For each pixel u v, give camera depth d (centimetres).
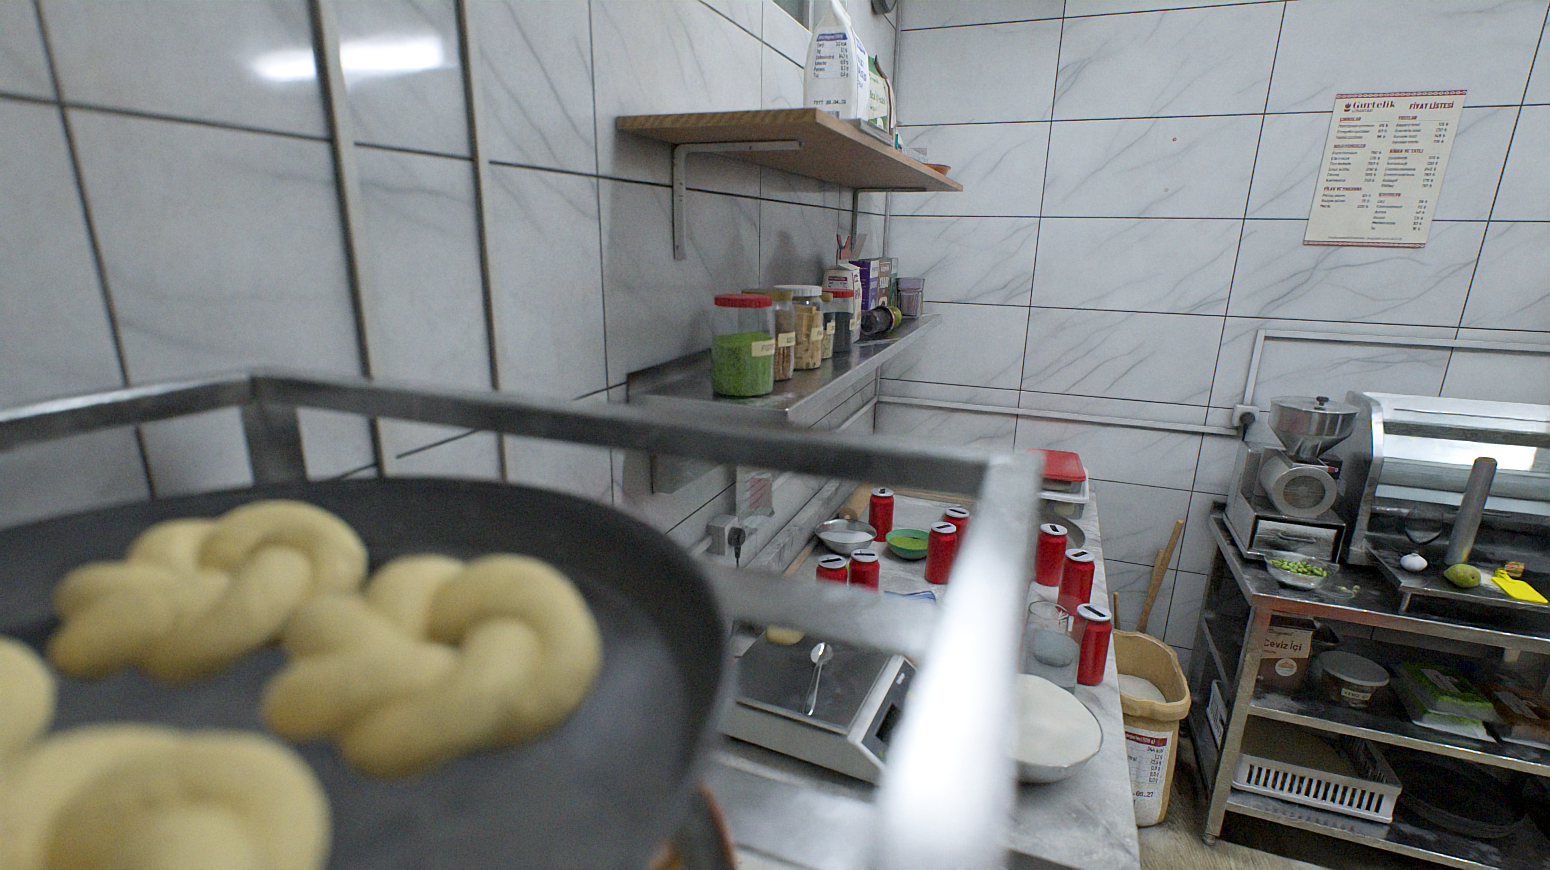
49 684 25.7
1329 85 210.1
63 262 47.9
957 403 270.9
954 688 17.2
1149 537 259.8
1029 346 257.9
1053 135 238.3
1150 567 262.3
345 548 33.6
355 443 69.9
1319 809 210.3
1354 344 223.7
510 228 86.0
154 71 51.3
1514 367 211.4
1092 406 255.4
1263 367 233.9
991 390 266.5
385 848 22.1
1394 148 208.2
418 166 72.9
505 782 24.8
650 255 115.9
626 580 37.5
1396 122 206.6
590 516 40.1
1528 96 195.8
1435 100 202.4
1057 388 258.1
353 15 64.6
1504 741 190.2
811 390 117.9
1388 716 199.4
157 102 51.7
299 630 25.9
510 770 25.4
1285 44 211.3
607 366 108.4
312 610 26.4
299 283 62.9
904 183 197.7
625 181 107.3
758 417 106.8
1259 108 217.2
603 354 107.0
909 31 245.8
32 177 45.9
